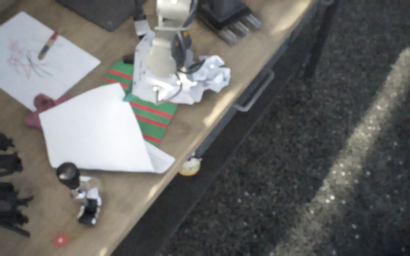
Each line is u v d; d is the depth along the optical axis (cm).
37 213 92.6
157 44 74.4
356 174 199.6
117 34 120.6
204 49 118.4
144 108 107.3
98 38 119.6
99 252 88.5
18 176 97.1
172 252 178.7
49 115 99.6
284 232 184.2
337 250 180.7
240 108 121.0
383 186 196.7
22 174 97.4
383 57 237.9
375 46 242.1
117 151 95.3
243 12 122.6
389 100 222.4
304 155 204.2
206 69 108.7
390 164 202.8
